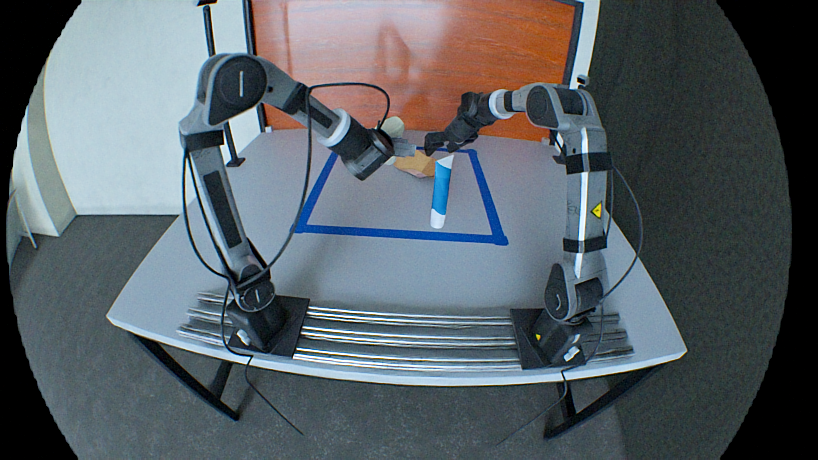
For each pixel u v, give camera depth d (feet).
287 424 3.361
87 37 3.221
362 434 3.346
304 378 3.916
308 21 3.239
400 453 3.164
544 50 3.294
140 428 2.778
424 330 1.752
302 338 1.676
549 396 3.684
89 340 3.640
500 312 1.853
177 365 2.281
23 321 2.853
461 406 3.663
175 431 2.940
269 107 4.036
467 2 3.014
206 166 0.930
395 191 2.926
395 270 2.128
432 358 1.539
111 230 6.256
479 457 3.092
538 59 3.388
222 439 3.035
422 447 3.227
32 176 4.176
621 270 2.129
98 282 4.794
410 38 3.378
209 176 0.957
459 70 3.613
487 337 1.638
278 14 3.153
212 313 1.682
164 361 2.101
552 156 3.737
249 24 3.137
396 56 3.544
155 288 1.858
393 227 2.498
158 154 5.629
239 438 3.098
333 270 2.111
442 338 1.647
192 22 3.864
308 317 1.777
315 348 1.561
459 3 3.033
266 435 3.198
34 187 4.461
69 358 3.133
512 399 3.702
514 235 2.454
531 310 1.756
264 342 1.494
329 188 2.951
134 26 3.582
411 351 1.641
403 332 1.739
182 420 3.103
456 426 3.442
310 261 2.171
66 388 2.584
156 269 2.008
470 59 3.502
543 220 2.632
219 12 3.837
